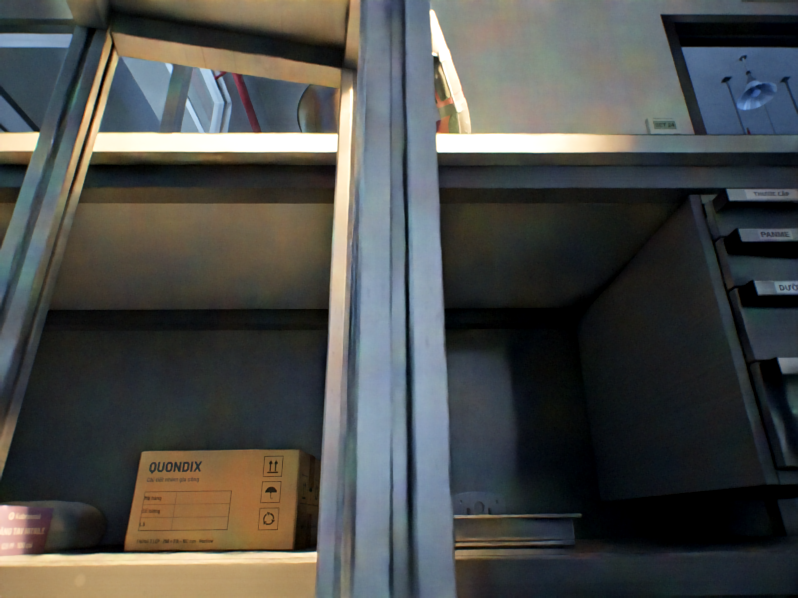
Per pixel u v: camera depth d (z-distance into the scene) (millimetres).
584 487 1384
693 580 641
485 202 907
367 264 225
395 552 189
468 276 1289
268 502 898
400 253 239
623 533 1341
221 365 1500
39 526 863
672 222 941
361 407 200
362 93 265
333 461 495
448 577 183
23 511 832
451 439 1428
